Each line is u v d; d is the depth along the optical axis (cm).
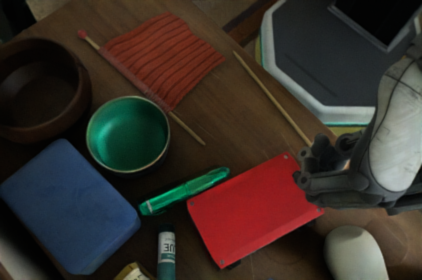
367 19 133.3
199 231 55.4
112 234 54.2
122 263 60.2
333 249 56.2
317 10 141.1
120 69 69.8
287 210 56.8
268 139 68.1
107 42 72.8
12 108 66.0
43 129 57.7
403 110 31.9
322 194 37.3
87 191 56.1
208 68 71.2
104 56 70.6
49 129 58.2
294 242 62.6
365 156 32.3
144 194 63.9
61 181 56.4
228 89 70.9
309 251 62.2
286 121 69.4
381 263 55.7
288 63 133.3
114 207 55.5
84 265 52.7
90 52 71.9
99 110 60.7
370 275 54.6
